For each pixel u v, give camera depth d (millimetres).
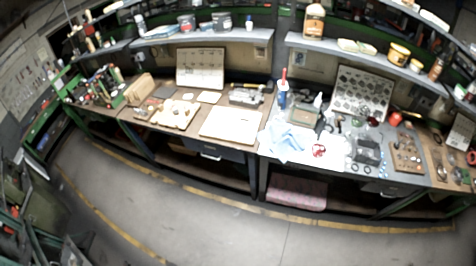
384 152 851
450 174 679
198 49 1121
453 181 638
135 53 1304
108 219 1360
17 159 862
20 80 918
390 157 826
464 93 504
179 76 1259
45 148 1707
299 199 1361
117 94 1178
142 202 1538
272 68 1177
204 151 1085
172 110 1063
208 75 1196
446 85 642
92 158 1877
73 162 1813
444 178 665
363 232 1295
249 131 938
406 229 1208
